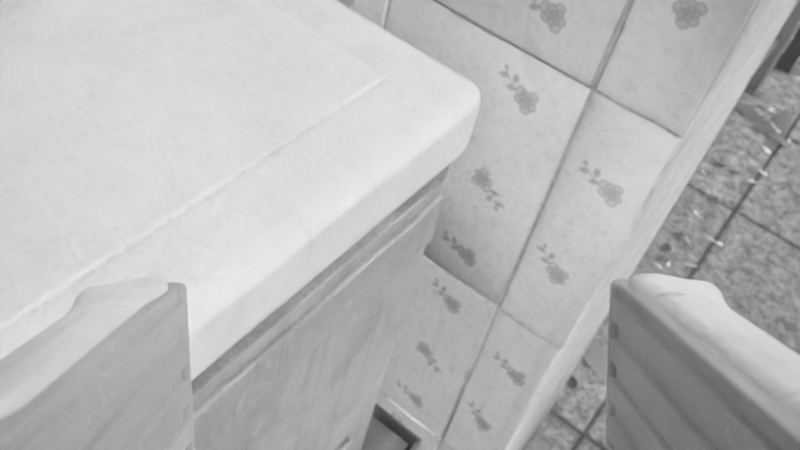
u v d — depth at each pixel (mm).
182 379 110
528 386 680
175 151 340
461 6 517
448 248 650
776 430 66
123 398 88
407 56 419
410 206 418
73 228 303
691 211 1456
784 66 1824
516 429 726
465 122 412
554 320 617
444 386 758
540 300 615
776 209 1500
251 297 318
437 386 765
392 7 553
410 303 722
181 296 108
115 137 339
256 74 384
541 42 494
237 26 407
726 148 1602
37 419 69
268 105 370
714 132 661
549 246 580
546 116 521
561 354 656
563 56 489
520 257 606
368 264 403
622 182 512
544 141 533
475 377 720
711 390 77
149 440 95
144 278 108
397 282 474
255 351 353
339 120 375
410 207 417
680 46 442
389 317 504
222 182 333
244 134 354
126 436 87
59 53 370
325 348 432
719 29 424
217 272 304
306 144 360
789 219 1486
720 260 1382
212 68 381
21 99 345
